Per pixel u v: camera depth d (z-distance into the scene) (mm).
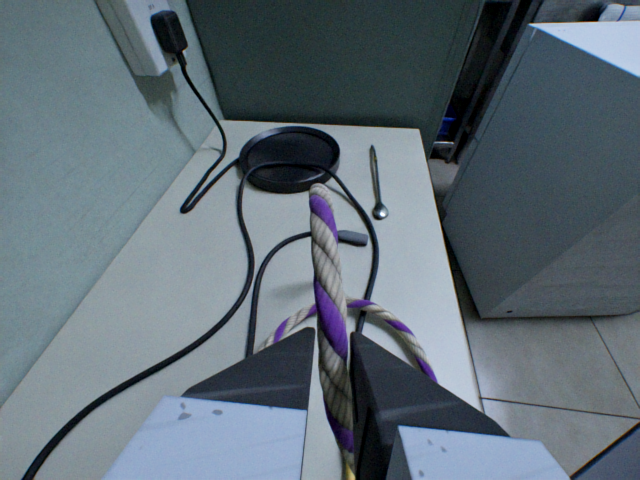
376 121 566
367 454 59
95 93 304
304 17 440
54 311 280
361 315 279
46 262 268
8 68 227
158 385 246
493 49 1220
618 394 877
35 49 245
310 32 455
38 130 252
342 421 94
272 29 458
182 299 302
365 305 271
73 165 287
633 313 1054
